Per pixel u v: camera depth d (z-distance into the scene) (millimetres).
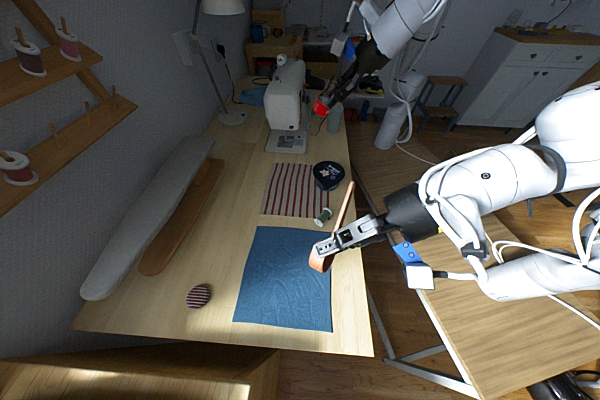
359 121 2256
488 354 456
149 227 396
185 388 266
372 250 1258
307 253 474
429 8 305
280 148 735
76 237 390
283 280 434
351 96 1874
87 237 410
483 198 195
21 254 316
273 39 1263
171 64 614
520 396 844
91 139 368
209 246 483
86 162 399
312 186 614
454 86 1997
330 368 893
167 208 426
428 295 534
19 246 313
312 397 833
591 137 170
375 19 362
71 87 367
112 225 461
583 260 335
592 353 460
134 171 509
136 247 368
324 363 903
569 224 1407
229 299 409
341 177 558
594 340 476
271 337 369
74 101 372
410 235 223
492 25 1659
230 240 494
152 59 542
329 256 314
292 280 434
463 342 469
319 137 784
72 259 386
